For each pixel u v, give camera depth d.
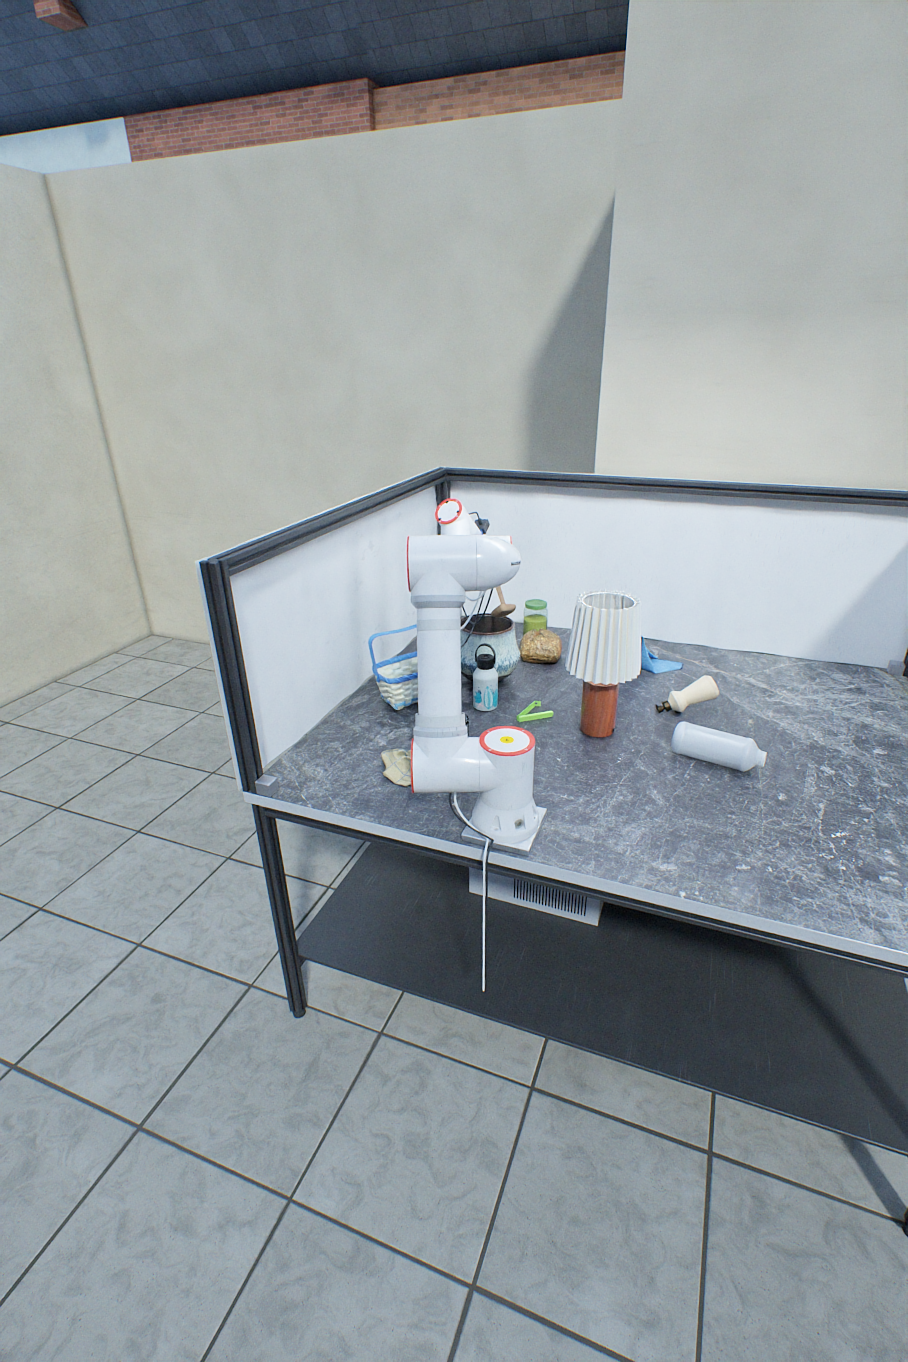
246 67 11.076
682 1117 1.733
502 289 2.977
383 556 2.166
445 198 2.908
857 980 1.829
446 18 9.665
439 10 9.588
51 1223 1.533
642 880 1.349
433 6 9.556
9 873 2.565
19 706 3.779
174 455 3.999
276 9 10.126
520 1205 1.558
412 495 2.301
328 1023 1.981
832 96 1.725
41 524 3.826
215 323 3.546
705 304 2.011
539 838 1.467
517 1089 1.800
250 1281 1.434
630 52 1.832
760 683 2.133
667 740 1.828
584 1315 1.380
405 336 3.217
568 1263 1.459
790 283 1.917
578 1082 1.817
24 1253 1.482
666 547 2.311
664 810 1.552
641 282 2.047
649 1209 1.549
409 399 3.339
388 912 2.064
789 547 2.176
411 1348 1.335
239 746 1.571
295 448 3.685
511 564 1.372
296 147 3.039
